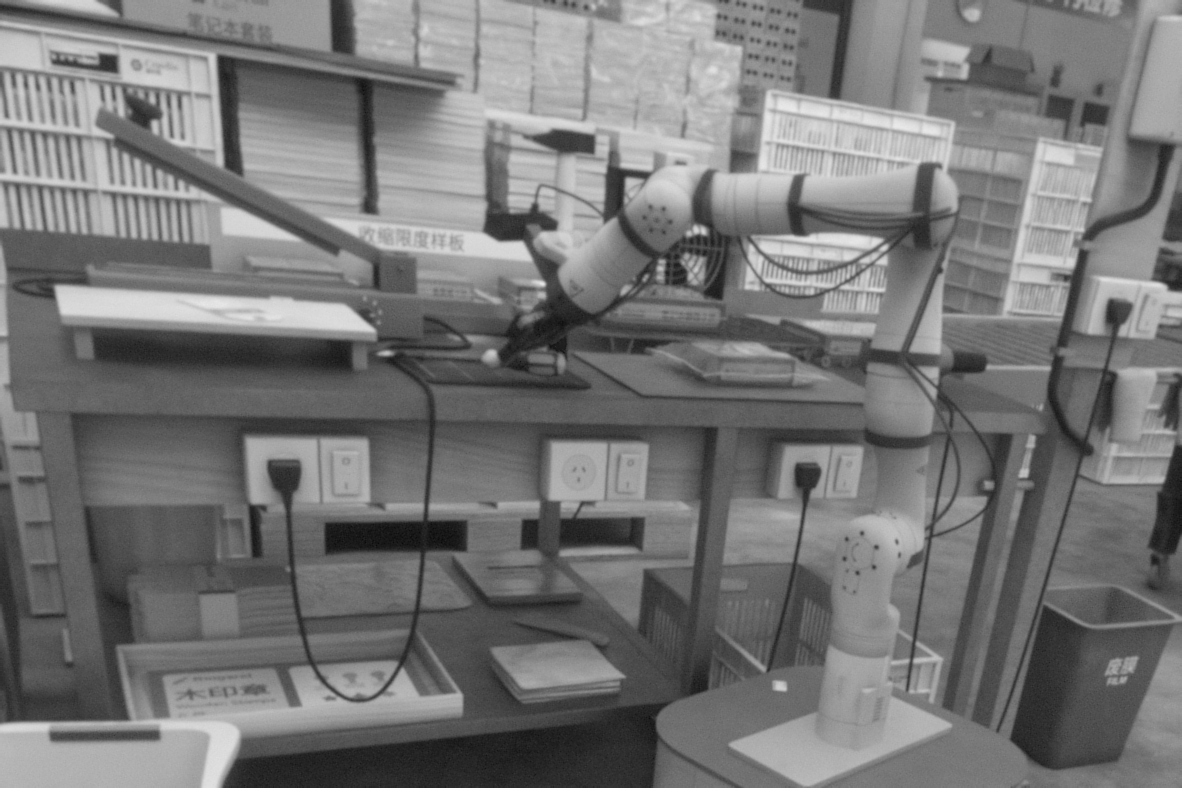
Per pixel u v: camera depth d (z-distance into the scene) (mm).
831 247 3887
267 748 1706
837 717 1733
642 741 2377
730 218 1489
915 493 1632
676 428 1812
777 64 4611
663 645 2377
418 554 2447
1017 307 4455
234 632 1892
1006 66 9113
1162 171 1872
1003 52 9088
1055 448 2113
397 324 1833
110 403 1400
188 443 1509
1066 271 4483
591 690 1967
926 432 1578
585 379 1783
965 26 11199
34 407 1366
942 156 3922
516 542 3141
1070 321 1957
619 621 2278
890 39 10519
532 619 2208
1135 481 5033
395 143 2605
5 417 2299
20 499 2374
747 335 2140
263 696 1801
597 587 3100
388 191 2641
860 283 3996
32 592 2461
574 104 3362
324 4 3000
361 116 2602
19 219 2192
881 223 1447
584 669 1989
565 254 1588
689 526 3361
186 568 1924
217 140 2253
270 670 1880
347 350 1645
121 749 1476
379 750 2202
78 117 2156
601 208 2869
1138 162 1899
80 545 1472
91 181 2199
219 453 1531
